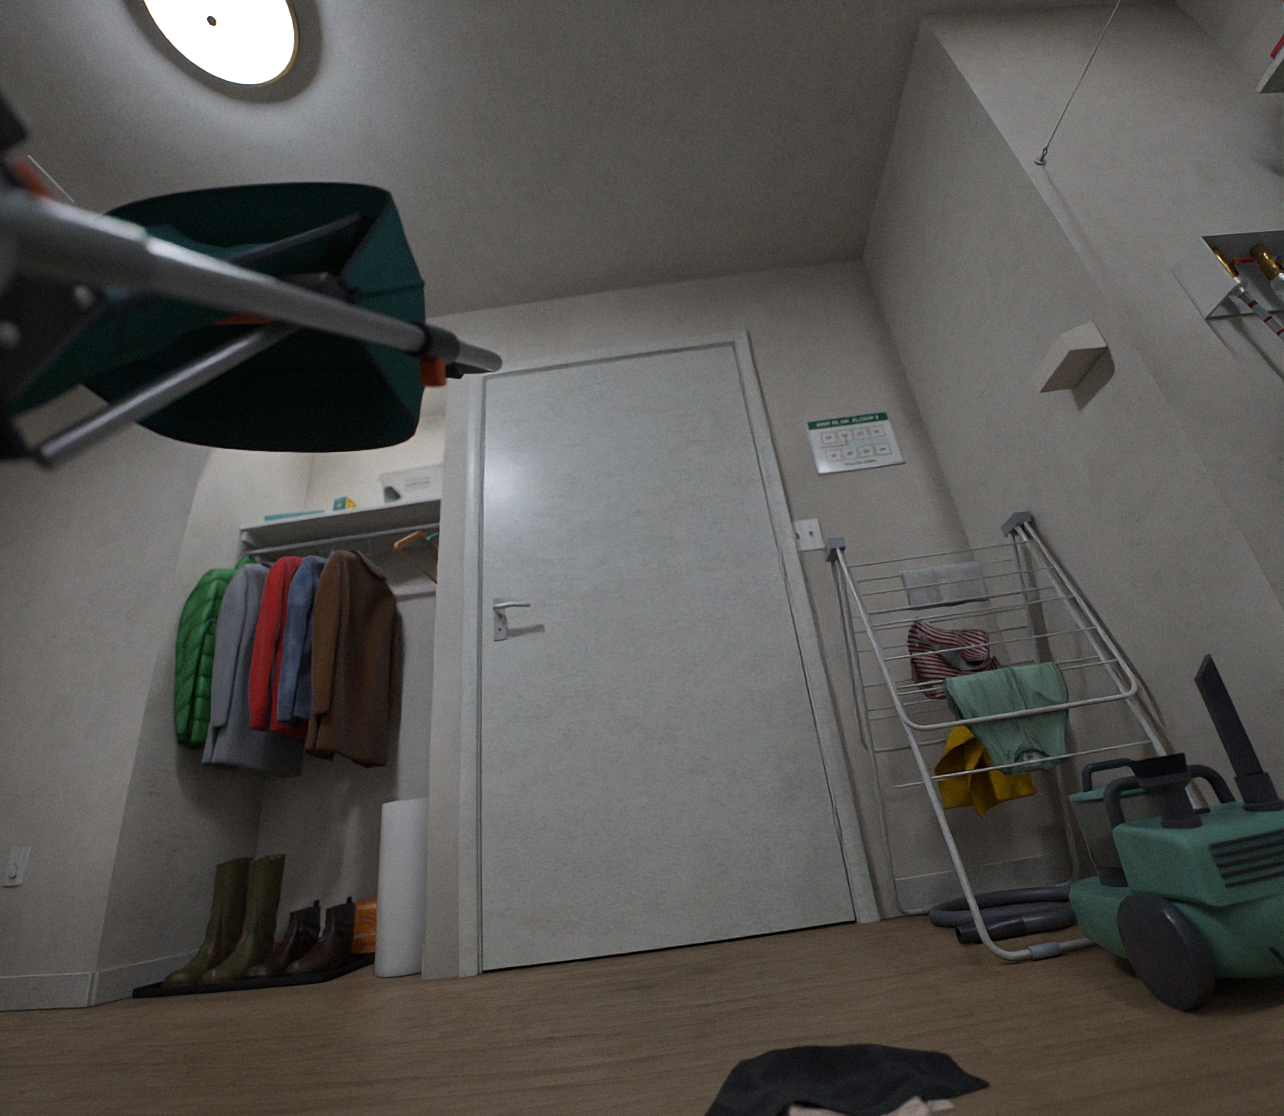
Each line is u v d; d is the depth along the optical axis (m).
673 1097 0.639
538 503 2.022
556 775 1.657
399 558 2.647
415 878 1.648
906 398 2.126
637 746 1.679
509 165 1.905
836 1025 0.790
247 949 1.727
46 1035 1.163
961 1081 0.571
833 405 2.129
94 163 1.678
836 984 0.980
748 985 1.054
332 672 1.894
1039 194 1.299
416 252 2.139
